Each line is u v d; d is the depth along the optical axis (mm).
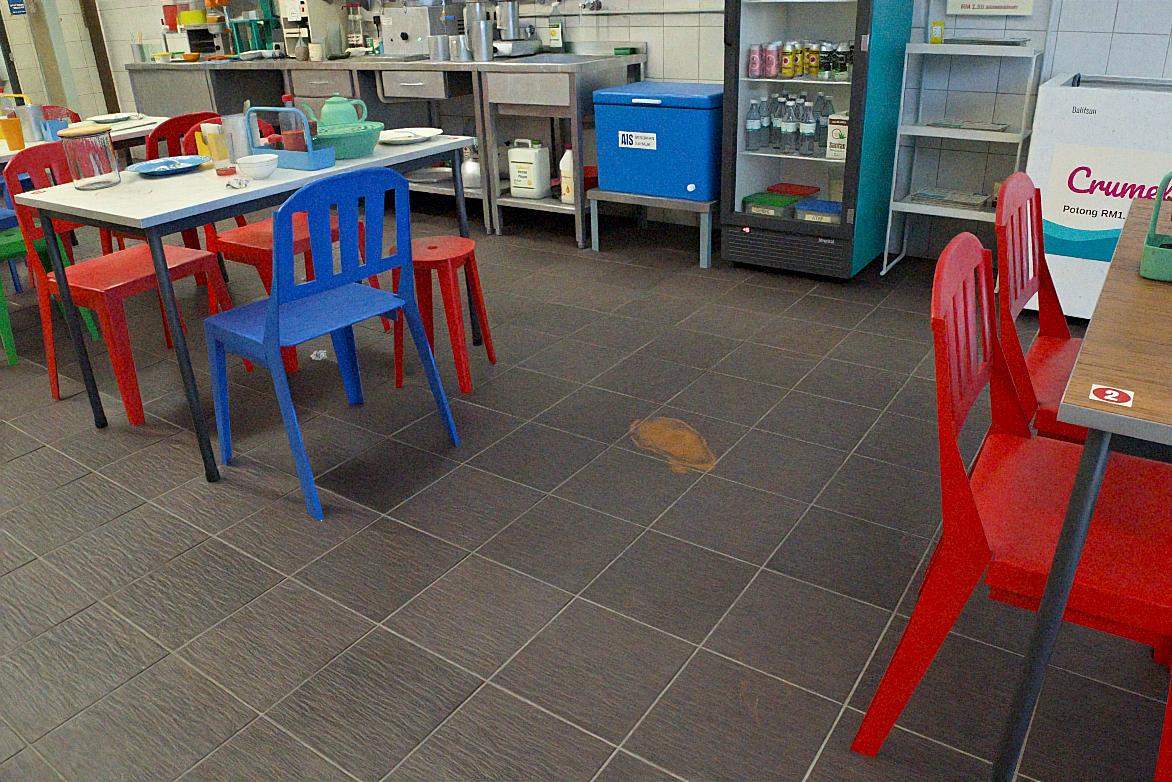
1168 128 2708
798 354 2983
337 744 1491
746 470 2292
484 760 1452
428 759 1457
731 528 2052
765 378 2814
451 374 2931
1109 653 1614
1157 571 1161
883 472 2256
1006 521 1288
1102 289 1301
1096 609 1144
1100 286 3009
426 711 1557
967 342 1366
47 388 2949
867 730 1411
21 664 1686
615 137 3942
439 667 1660
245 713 1561
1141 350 1085
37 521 2171
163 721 1545
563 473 2312
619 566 1934
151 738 1508
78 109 8051
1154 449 954
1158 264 1317
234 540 2073
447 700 1581
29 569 1981
